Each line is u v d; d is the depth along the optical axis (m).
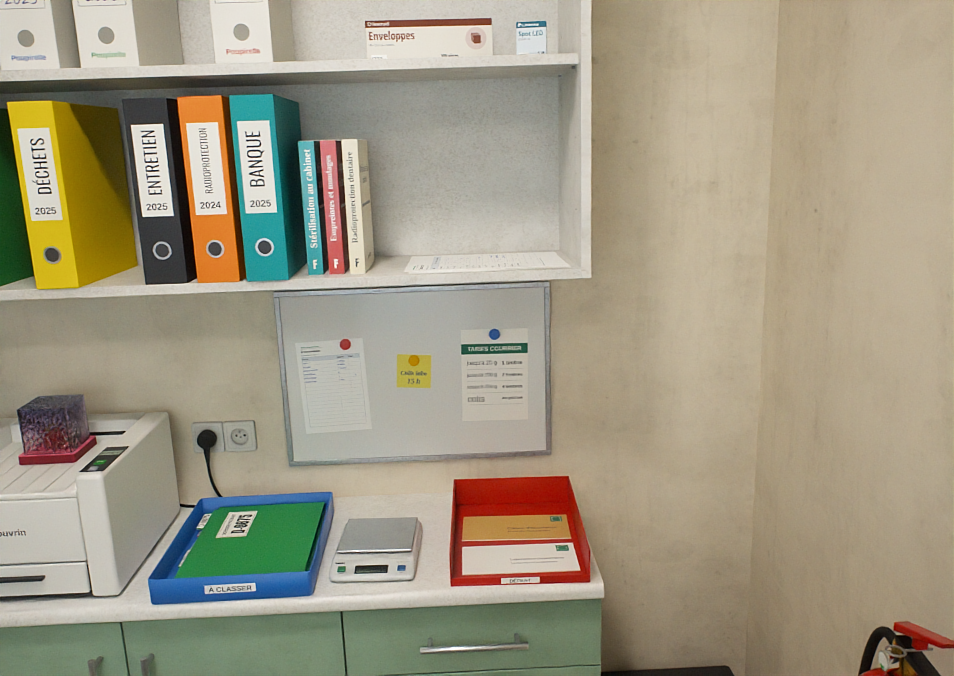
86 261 1.516
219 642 1.530
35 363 1.830
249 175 1.447
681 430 1.923
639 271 1.832
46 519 1.471
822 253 1.559
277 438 1.891
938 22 1.170
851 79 1.424
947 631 1.206
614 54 1.723
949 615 1.199
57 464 1.629
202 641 1.528
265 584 1.490
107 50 1.424
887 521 1.362
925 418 1.240
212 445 1.856
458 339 1.842
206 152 1.438
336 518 1.818
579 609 1.541
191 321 1.821
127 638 1.521
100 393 1.851
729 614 2.041
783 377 1.766
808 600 1.684
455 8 1.673
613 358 1.876
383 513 1.836
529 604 1.535
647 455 1.935
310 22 1.669
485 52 1.516
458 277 1.508
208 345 1.835
